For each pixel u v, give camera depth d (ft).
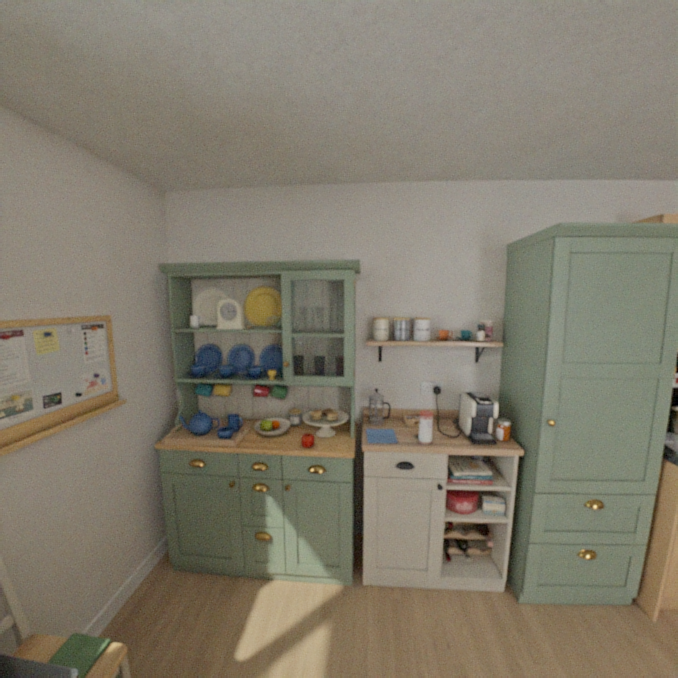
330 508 5.609
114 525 5.274
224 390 6.630
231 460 5.625
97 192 4.901
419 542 5.586
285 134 4.415
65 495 4.374
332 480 5.510
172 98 3.553
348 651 4.667
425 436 5.366
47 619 4.010
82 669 3.090
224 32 2.661
